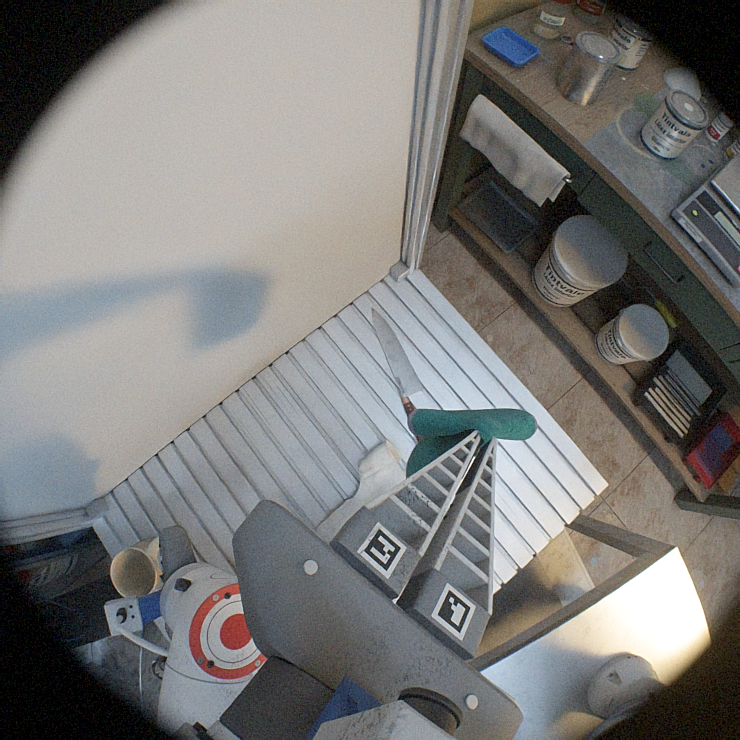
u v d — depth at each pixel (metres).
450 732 0.075
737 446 1.297
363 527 0.169
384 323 0.738
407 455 0.690
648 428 1.333
